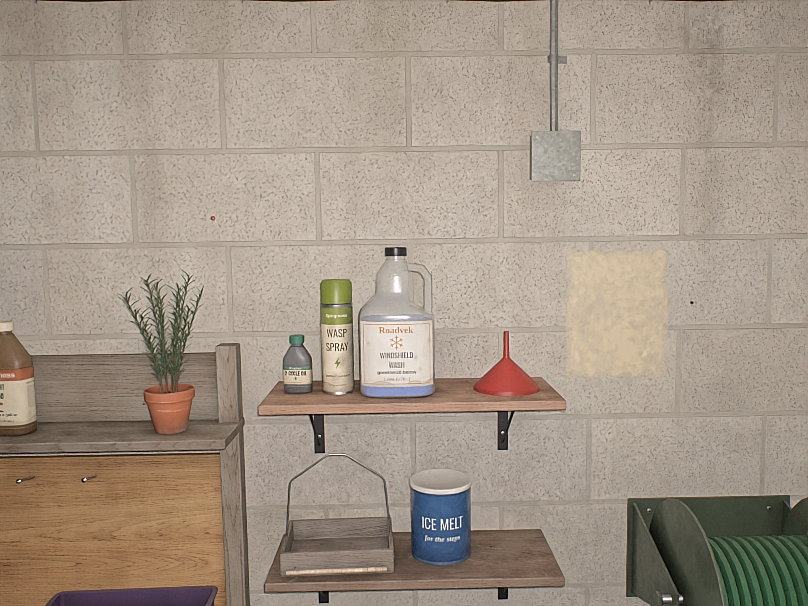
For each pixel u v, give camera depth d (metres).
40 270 1.556
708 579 1.278
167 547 1.590
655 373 1.596
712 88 1.538
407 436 1.606
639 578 1.584
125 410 1.557
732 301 1.586
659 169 1.554
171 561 1.593
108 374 1.549
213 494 1.579
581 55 1.527
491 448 1.611
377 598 1.642
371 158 1.541
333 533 1.575
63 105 1.520
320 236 1.559
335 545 1.537
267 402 1.379
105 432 1.472
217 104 1.525
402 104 1.531
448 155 1.543
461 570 1.431
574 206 1.559
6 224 1.543
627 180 1.555
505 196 1.554
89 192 1.539
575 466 1.618
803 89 1.542
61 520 1.580
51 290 1.560
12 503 1.574
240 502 1.556
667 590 1.418
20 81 1.515
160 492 1.577
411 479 1.500
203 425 1.516
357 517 1.621
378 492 1.617
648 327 1.586
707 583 1.282
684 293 1.582
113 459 1.568
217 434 1.445
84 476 1.570
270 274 1.563
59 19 1.503
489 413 1.602
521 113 1.538
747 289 1.584
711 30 1.526
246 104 1.526
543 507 1.627
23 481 1.569
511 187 1.552
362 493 1.617
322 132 1.534
